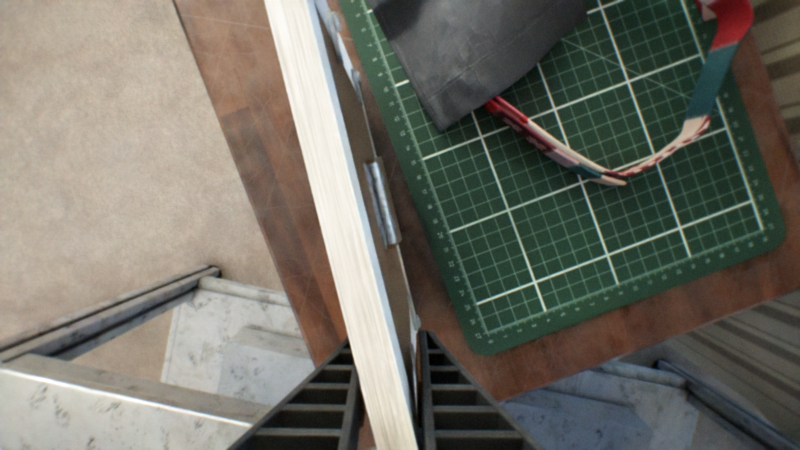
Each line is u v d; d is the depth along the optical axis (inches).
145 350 45.83
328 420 4.90
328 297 13.65
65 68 44.87
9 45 44.84
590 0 13.16
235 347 35.71
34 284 45.70
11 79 44.96
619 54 13.21
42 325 24.33
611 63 13.22
